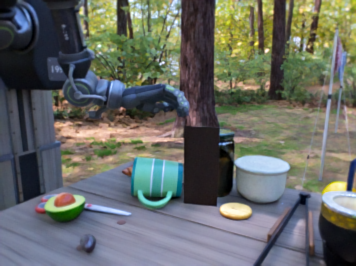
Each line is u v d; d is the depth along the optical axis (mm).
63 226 542
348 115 7895
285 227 544
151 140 4750
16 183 856
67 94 596
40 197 667
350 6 27826
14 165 845
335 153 4046
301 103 10953
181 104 642
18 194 865
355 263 412
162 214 591
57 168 990
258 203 644
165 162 653
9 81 751
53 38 713
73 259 446
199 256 456
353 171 515
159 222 559
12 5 579
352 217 379
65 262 439
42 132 928
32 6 666
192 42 4633
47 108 936
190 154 615
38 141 907
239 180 644
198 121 4810
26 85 735
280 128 5911
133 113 7132
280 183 617
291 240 501
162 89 633
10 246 478
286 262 442
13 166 841
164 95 683
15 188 854
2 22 591
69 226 542
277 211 608
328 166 3467
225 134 636
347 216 383
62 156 3797
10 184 840
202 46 4644
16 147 841
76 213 533
